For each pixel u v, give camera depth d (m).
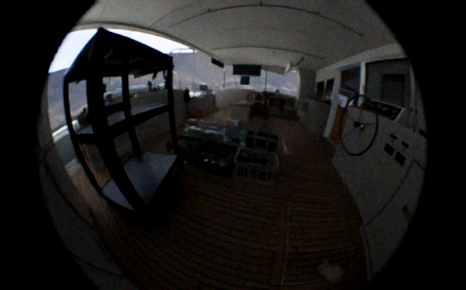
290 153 1.509
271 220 0.639
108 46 0.141
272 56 2.690
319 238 0.431
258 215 0.684
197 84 3.055
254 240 0.514
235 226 0.607
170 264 0.313
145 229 0.462
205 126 1.384
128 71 0.388
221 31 1.490
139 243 0.355
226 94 4.897
